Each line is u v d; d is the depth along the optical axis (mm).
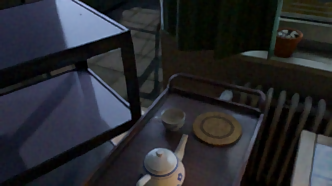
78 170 1511
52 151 997
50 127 1102
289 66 1102
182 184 820
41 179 1471
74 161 1563
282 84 1226
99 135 1044
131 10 4093
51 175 1490
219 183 819
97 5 3741
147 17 3841
